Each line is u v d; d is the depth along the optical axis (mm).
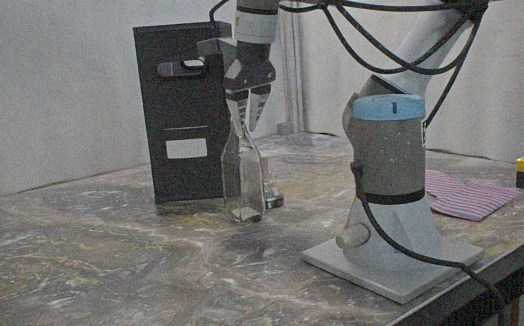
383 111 603
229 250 760
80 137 1235
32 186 1191
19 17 1127
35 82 1170
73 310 620
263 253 740
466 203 853
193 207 967
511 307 1514
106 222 921
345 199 946
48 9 1157
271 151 1378
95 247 810
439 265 635
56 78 1188
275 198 926
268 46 763
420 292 593
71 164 1234
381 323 544
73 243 834
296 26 1532
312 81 1555
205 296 630
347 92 1439
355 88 1420
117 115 1279
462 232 760
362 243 649
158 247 791
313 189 1020
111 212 974
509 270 642
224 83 756
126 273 710
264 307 594
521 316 1548
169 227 872
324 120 1565
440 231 770
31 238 870
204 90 961
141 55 945
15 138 1150
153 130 979
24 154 1169
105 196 1081
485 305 610
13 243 854
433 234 643
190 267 713
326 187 1027
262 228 836
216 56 946
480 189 923
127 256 766
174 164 994
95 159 1273
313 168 1176
